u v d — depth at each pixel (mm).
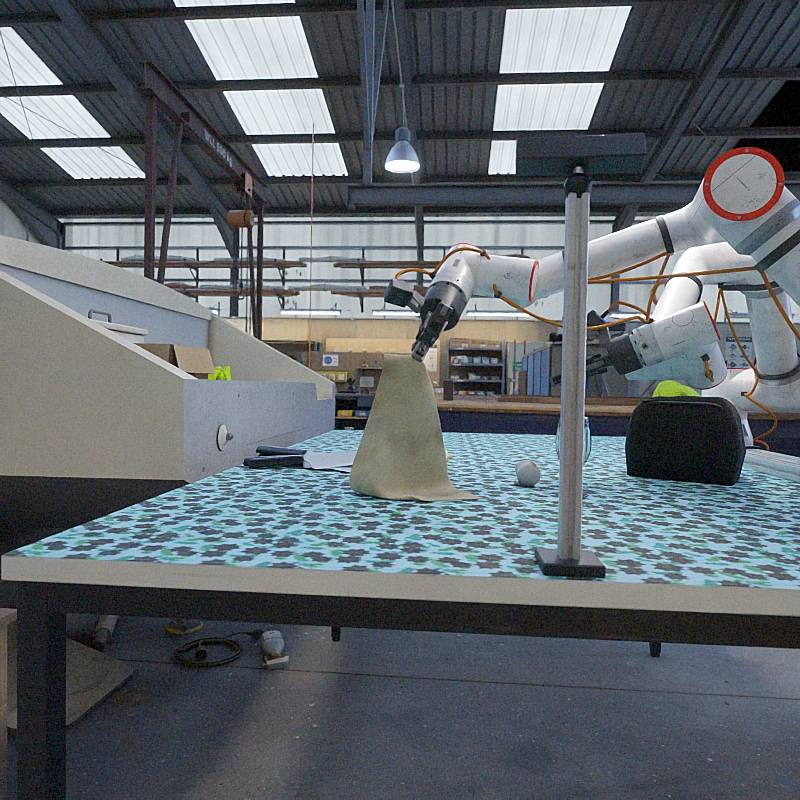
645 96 9218
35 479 1545
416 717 1943
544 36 8133
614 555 691
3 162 11686
